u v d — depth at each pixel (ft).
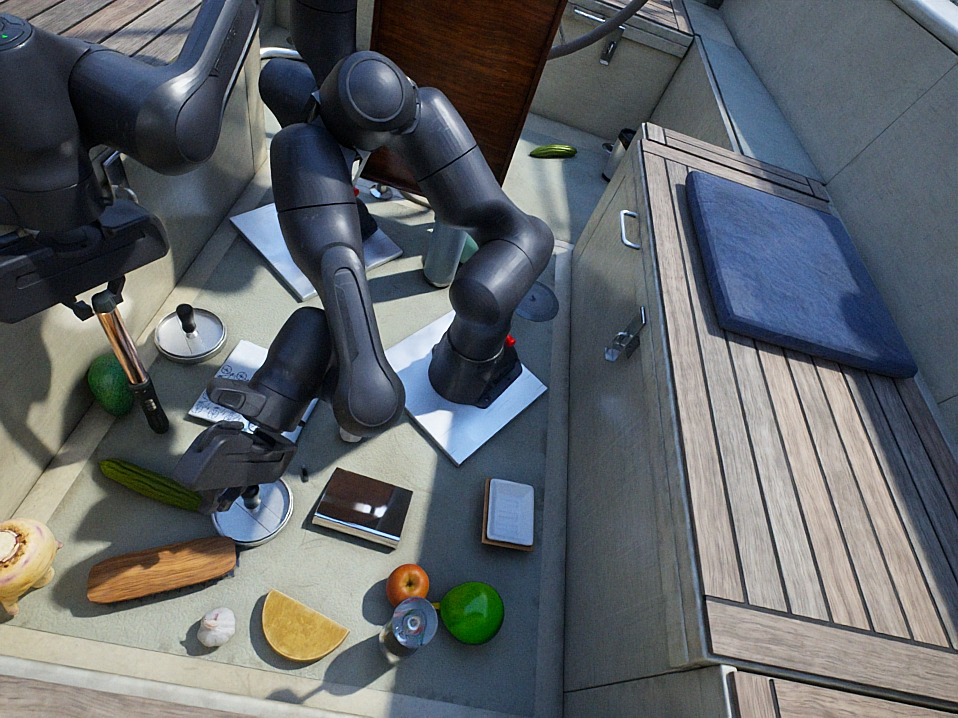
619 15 4.213
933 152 3.384
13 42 1.422
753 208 3.235
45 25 2.654
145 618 2.440
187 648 2.417
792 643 1.786
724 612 1.785
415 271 4.269
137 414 2.982
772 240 3.058
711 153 3.921
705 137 4.691
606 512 2.807
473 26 3.376
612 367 3.258
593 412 3.371
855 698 1.732
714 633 1.732
